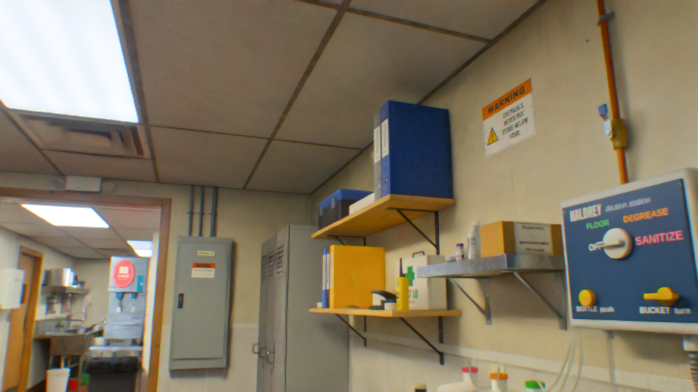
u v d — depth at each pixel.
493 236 1.178
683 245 0.805
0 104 2.018
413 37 1.540
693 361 0.813
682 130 0.942
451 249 1.745
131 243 6.933
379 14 1.415
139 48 1.610
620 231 0.913
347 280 2.218
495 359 1.449
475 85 1.670
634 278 0.891
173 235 3.366
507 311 1.419
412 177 1.705
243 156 2.784
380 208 1.804
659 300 0.828
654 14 1.018
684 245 0.803
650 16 1.027
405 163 1.706
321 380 2.601
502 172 1.491
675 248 0.818
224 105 2.062
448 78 1.825
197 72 1.768
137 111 2.113
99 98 1.993
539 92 1.353
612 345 1.062
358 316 2.607
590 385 1.110
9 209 4.315
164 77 1.810
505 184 1.472
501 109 1.514
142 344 5.711
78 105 2.061
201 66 1.724
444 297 1.677
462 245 1.426
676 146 0.952
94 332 7.682
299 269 2.682
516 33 1.471
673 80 0.967
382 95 1.966
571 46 1.246
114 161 2.851
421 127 1.762
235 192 3.587
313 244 2.741
